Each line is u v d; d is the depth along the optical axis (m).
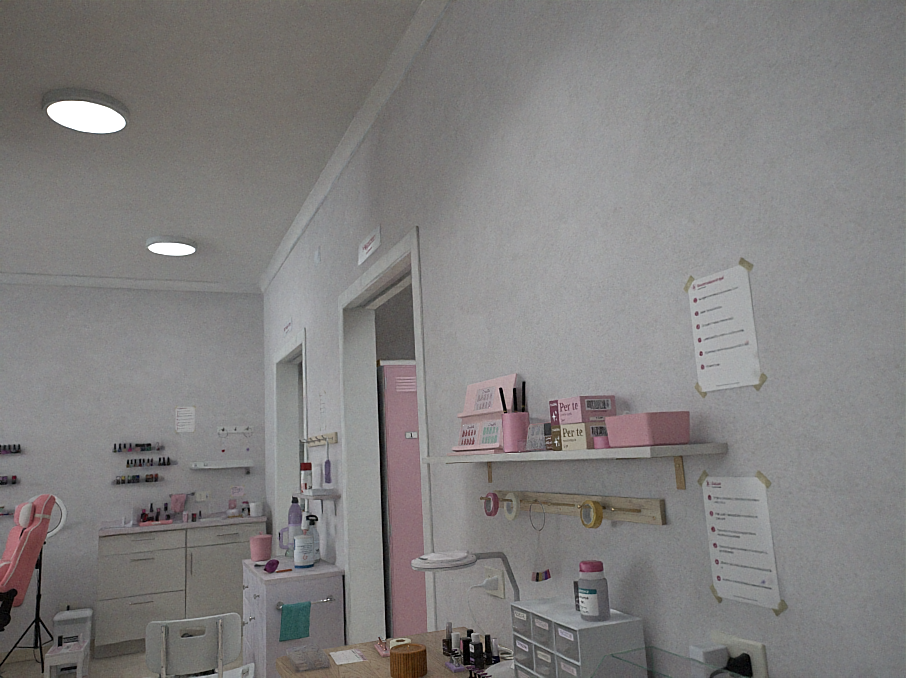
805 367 1.122
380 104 3.157
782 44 1.175
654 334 1.454
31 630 5.329
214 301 6.241
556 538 1.789
